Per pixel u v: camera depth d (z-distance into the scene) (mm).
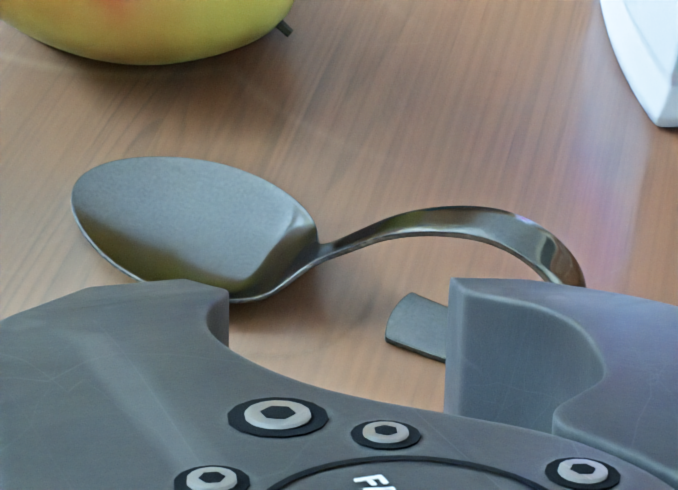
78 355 121
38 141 350
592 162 353
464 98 369
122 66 373
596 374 124
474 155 353
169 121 358
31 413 107
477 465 98
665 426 106
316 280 320
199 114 360
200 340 126
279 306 314
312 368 301
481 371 158
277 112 362
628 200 344
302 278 320
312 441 102
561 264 276
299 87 370
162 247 322
